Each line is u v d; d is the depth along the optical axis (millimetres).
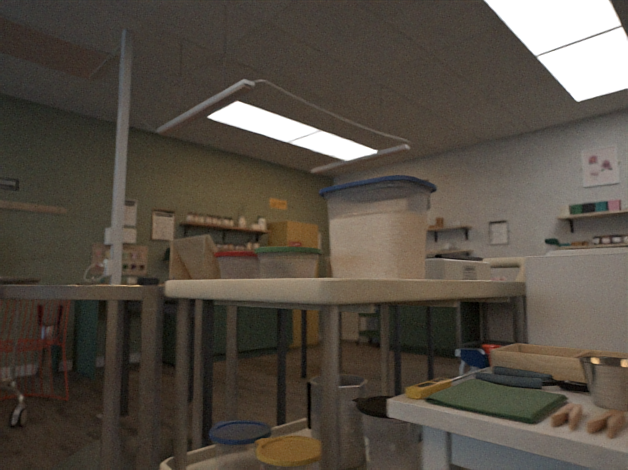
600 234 4678
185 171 5566
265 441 786
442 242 6019
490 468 482
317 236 6574
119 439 1763
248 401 3286
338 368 569
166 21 3066
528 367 665
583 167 4825
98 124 4834
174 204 5426
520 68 3730
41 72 3800
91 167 4749
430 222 6175
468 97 4317
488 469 484
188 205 5563
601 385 492
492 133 5342
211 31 3190
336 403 560
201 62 3639
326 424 555
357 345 6397
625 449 373
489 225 5543
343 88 4132
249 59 3594
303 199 7034
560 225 4967
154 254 5194
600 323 745
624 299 723
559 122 4968
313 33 3220
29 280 2743
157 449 1075
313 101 4428
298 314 6187
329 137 5475
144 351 1075
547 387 598
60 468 1484
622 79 3902
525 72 3800
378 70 3780
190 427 2671
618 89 4100
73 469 1476
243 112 4675
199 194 5688
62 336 4429
